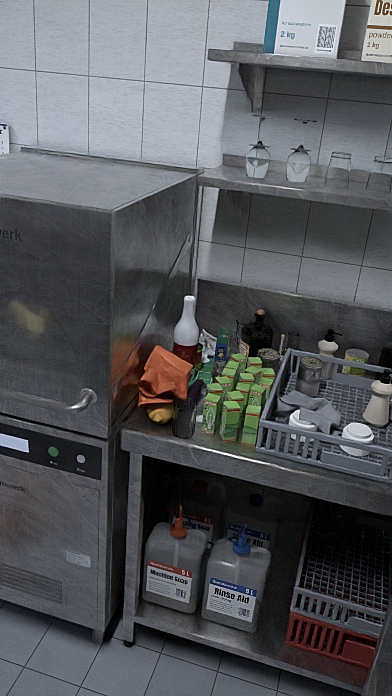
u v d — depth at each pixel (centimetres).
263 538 206.2
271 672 196.2
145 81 193.4
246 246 205.2
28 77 204.0
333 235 195.3
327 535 213.0
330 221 193.8
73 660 194.4
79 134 206.8
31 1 193.8
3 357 158.1
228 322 216.5
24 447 167.7
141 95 195.5
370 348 204.9
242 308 212.7
